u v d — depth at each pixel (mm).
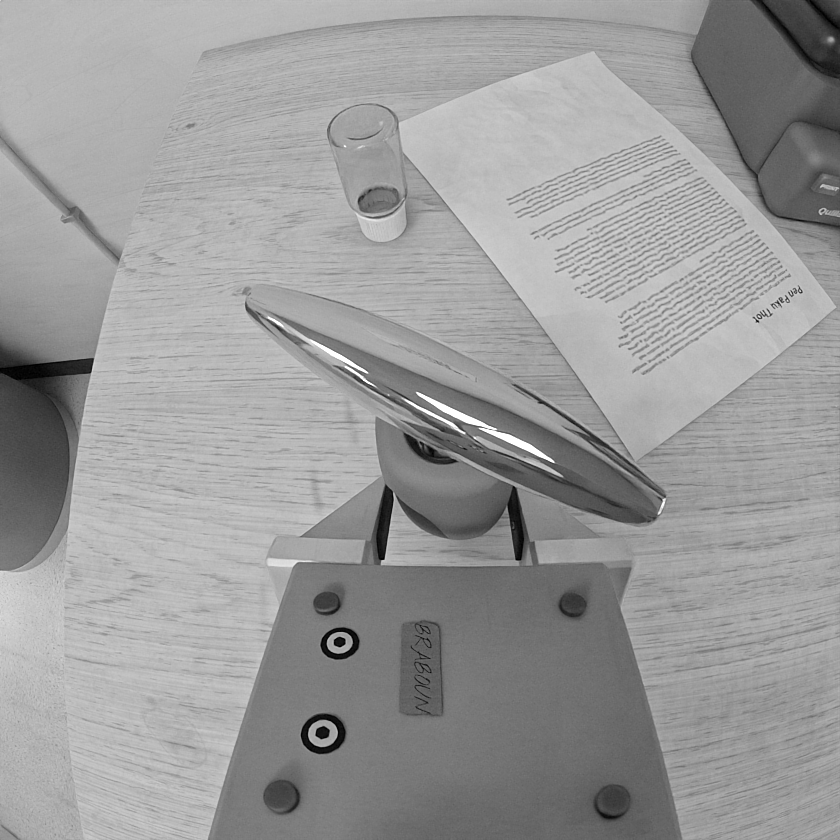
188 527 259
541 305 282
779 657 214
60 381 1275
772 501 240
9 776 917
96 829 203
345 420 271
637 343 271
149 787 214
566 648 92
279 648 93
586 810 62
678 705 214
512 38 366
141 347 295
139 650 239
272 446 269
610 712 78
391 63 362
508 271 290
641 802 61
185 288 306
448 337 281
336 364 82
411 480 104
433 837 60
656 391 262
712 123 325
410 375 78
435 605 104
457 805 65
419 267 296
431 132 329
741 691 212
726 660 218
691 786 198
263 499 261
